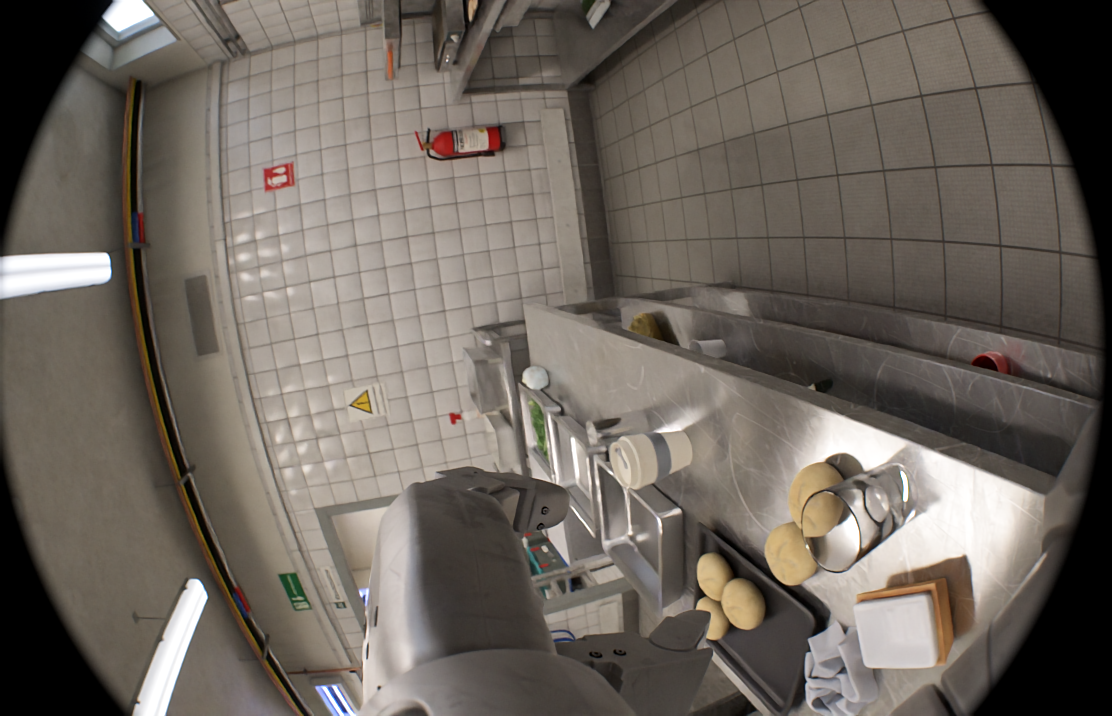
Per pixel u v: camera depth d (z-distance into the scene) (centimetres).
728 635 77.2
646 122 242.4
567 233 307.2
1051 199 62.0
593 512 124.0
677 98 209.9
